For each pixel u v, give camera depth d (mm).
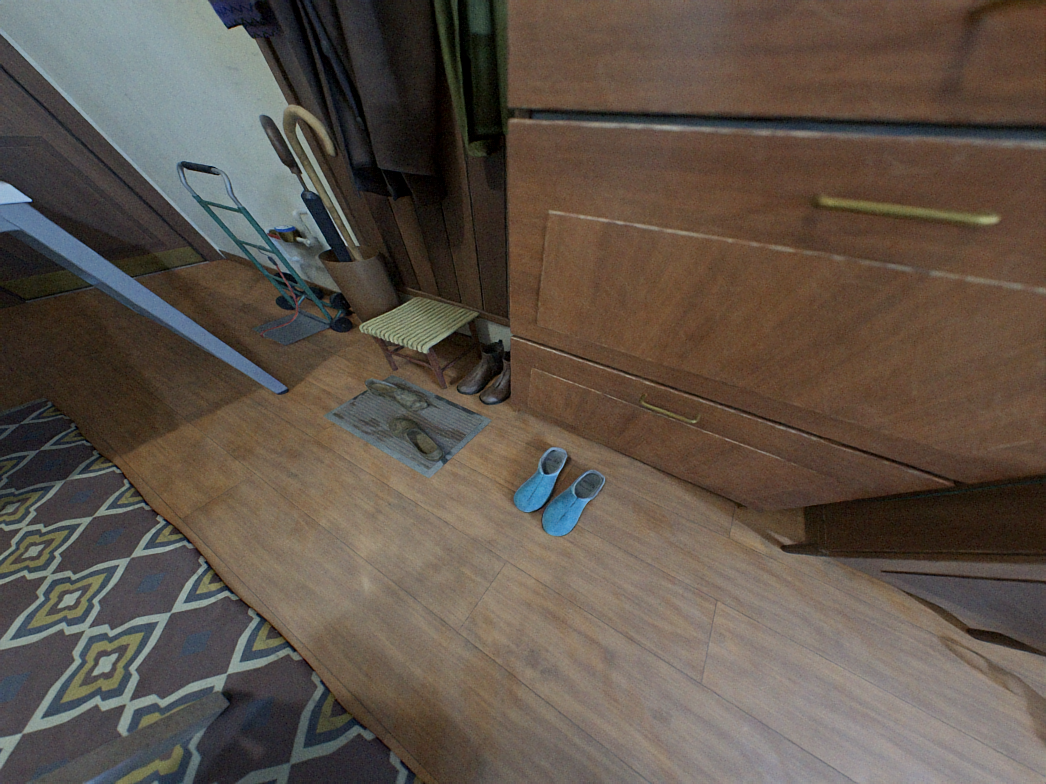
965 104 190
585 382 655
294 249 1418
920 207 232
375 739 490
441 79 538
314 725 499
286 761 471
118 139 1397
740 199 281
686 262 347
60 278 1542
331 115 558
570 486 805
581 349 571
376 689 537
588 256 403
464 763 479
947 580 462
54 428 930
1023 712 541
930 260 252
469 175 662
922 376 322
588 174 326
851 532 581
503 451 926
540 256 445
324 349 1290
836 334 331
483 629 604
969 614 511
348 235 865
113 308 1489
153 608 608
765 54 211
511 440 959
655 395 573
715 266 336
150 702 514
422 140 572
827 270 289
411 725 506
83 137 1371
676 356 467
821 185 248
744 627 620
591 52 252
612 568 694
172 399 1045
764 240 297
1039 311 243
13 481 801
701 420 566
